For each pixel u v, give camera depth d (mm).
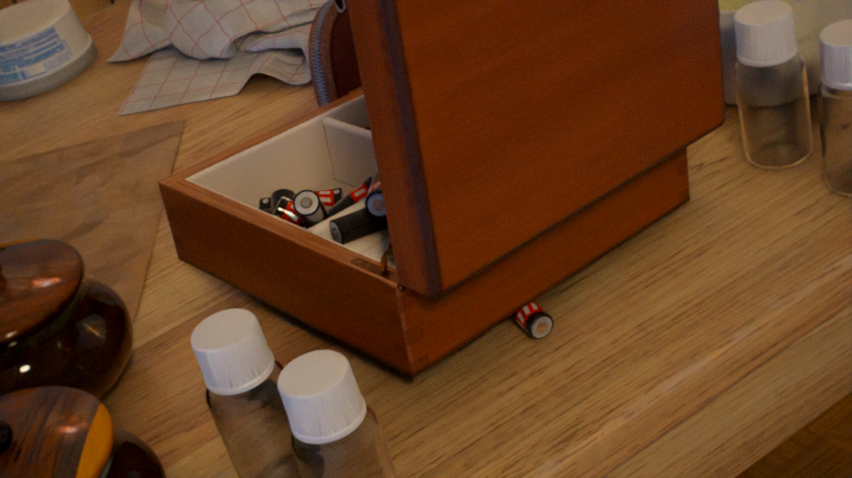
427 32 542
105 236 872
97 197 922
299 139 798
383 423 650
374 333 641
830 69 679
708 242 710
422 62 545
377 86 553
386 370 685
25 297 679
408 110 548
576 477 609
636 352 649
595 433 610
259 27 1054
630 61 634
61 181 956
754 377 719
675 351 643
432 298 626
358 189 731
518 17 576
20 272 698
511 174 598
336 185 812
